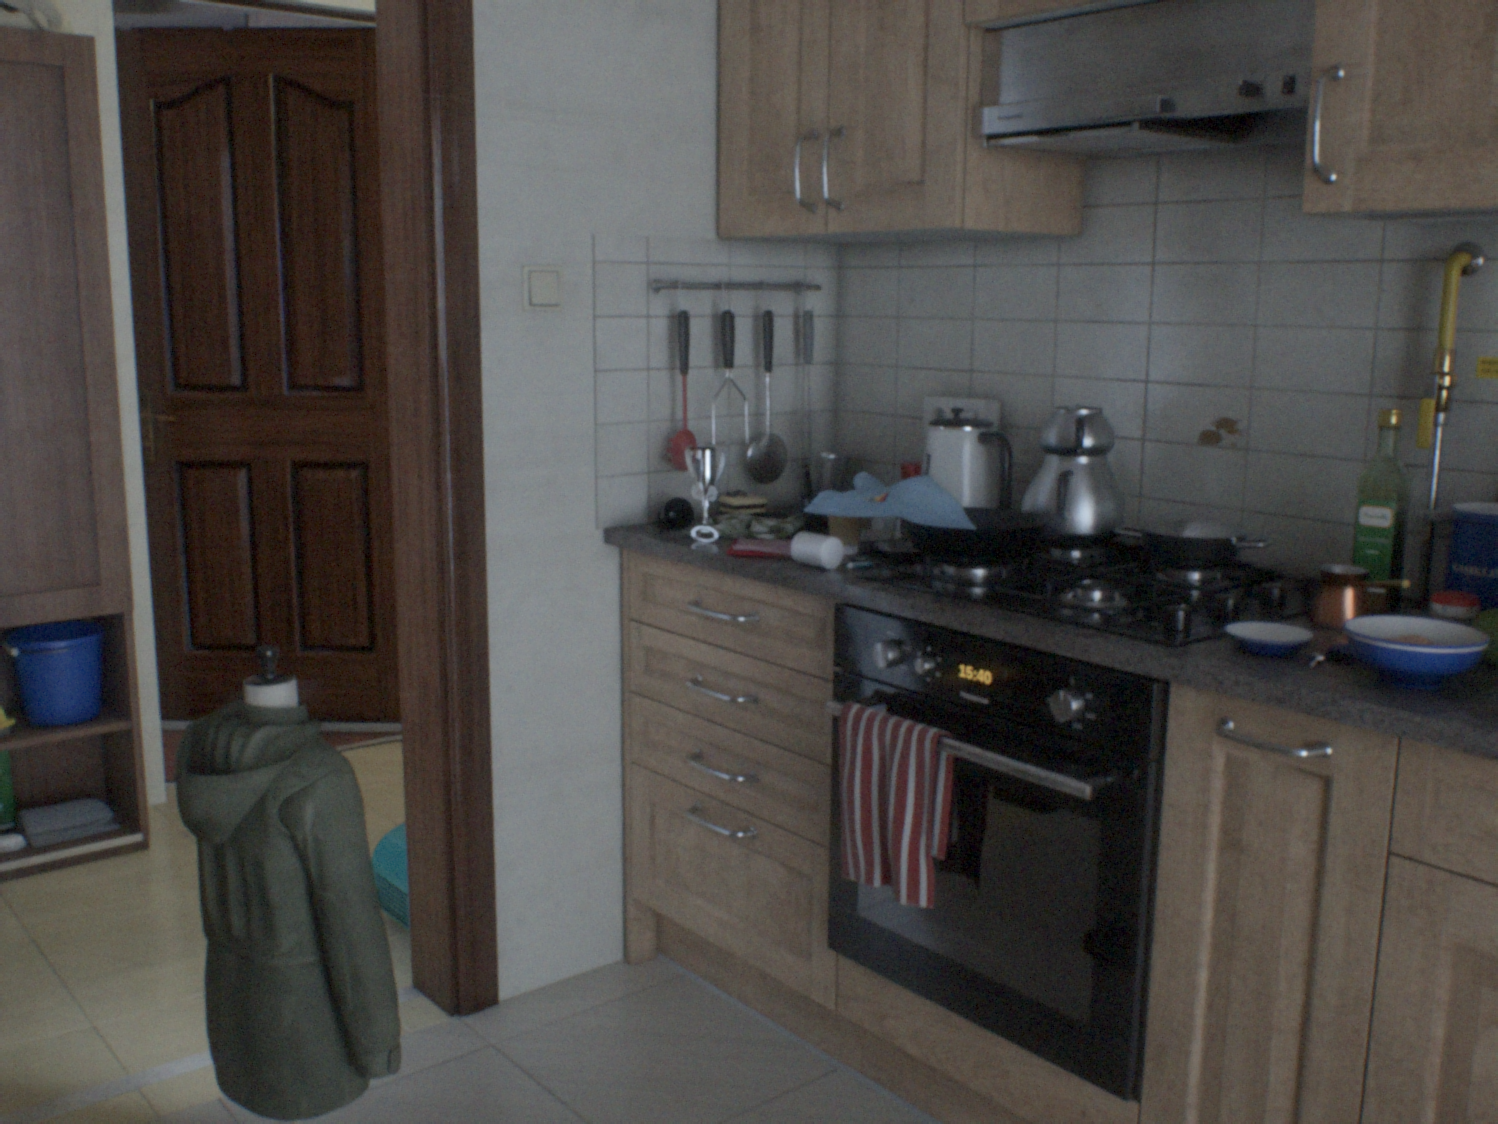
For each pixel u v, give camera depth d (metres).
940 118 2.287
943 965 2.132
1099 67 2.101
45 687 3.297
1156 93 2.009
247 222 4.113
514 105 2.459
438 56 2.342
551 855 2.745
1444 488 2.053
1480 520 1.884
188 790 1.567
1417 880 1.568
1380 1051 1.624
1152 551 2.190
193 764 1.650
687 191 2.720
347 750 4.209
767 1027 2.628
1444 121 1.681
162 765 3.747
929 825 2.035
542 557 2.633
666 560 2.613
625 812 2.817
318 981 1.636
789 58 2.551
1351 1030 1.650
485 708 2.592
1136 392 2.445
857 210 2.457
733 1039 2.585
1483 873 1.510
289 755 1.579
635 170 2.638
